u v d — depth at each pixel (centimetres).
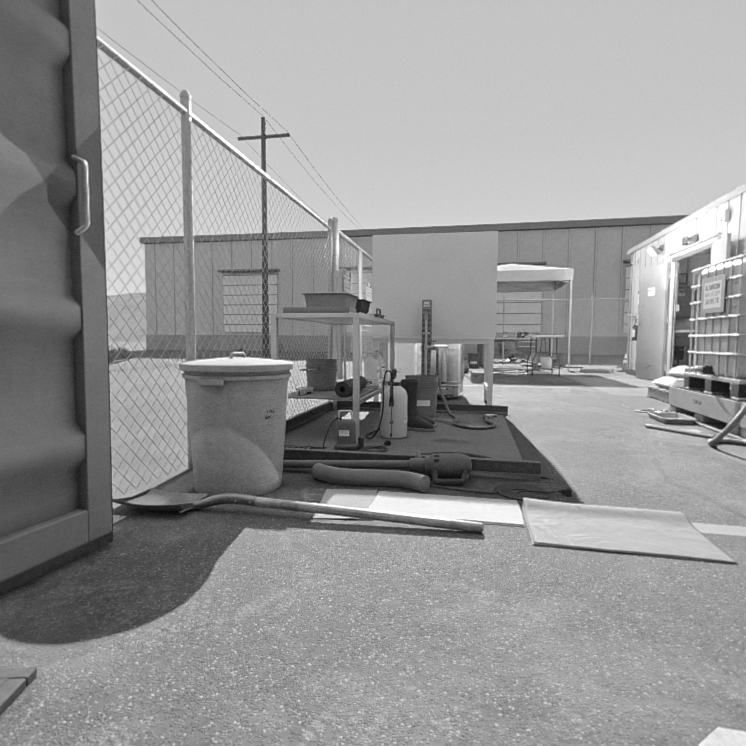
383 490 226.6
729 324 394.5
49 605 129.1
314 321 407.7
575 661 107.6
